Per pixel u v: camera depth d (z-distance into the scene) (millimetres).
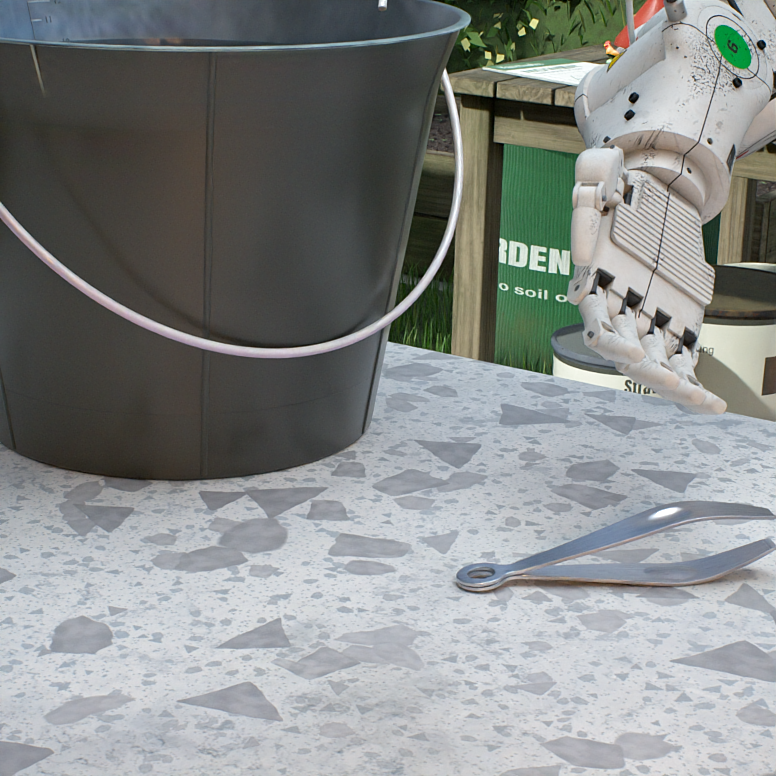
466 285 2468
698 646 836
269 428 1017
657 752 743
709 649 834
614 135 1041
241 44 1197
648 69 1065
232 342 984
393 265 1051
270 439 1021
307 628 844
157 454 1008
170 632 836
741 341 2631
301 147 951
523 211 3541
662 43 1059
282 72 923
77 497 989
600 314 950
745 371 2646
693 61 1042
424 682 796
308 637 835
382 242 1025
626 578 897
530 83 2323
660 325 996
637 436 1106
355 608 865
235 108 926
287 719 761
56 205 953
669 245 1006
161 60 904
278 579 894
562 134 2349
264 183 950
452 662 815
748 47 1074
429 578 900
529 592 888
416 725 759
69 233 958
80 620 845
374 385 1086
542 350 3598
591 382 2501
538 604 875
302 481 1021
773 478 1044
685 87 1036
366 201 996
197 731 750
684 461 1067
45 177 948
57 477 1017
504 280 3610
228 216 952
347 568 909
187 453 1008
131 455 1009
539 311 3577
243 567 907
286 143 946
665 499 1009
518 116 2378
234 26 1197
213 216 950
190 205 945
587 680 802
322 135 955
